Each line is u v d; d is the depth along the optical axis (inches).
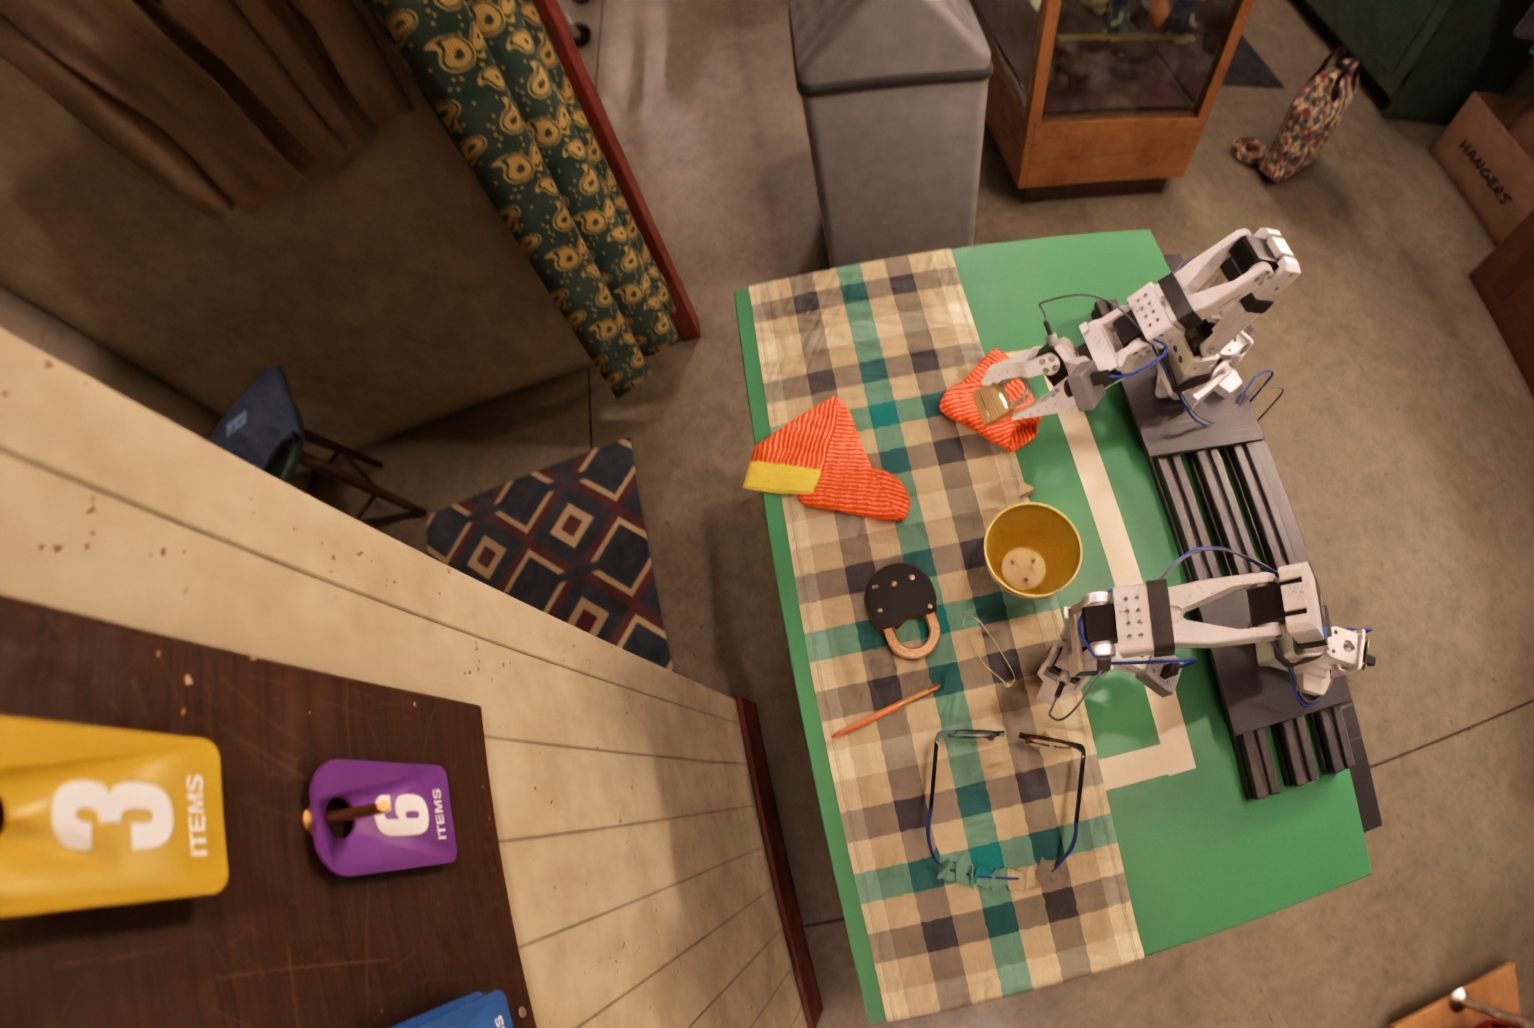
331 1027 8.90
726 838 39.68
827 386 31.06
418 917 12.30
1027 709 27.84
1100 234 33.24
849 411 30.76
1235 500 28.56
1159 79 56.94
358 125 27.75
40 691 5.26
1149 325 22.54
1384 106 73.90
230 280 35.68
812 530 29.52
